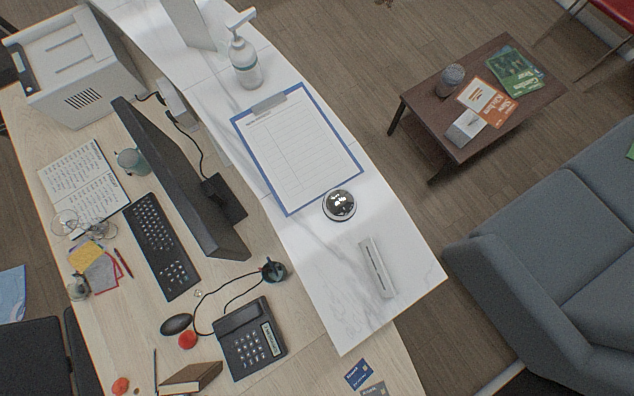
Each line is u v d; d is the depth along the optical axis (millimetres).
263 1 2310
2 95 1209
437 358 1553
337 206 630
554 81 1540
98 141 1140
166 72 798
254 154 718
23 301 1662
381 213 673
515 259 1124
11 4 2339
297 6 2290
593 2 1694
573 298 1174
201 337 928
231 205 1043
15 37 1045
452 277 1674
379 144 1928
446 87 1418
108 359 913
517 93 1508
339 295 622
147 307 957
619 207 1341
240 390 883
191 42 801
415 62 2117
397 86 2059
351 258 644
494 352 1558
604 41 2147
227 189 1061
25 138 1148
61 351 1142
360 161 712
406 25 2219
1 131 1672
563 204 1344
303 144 724
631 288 1020
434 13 2249
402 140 1934
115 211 1040
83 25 1057
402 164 1884
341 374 892
